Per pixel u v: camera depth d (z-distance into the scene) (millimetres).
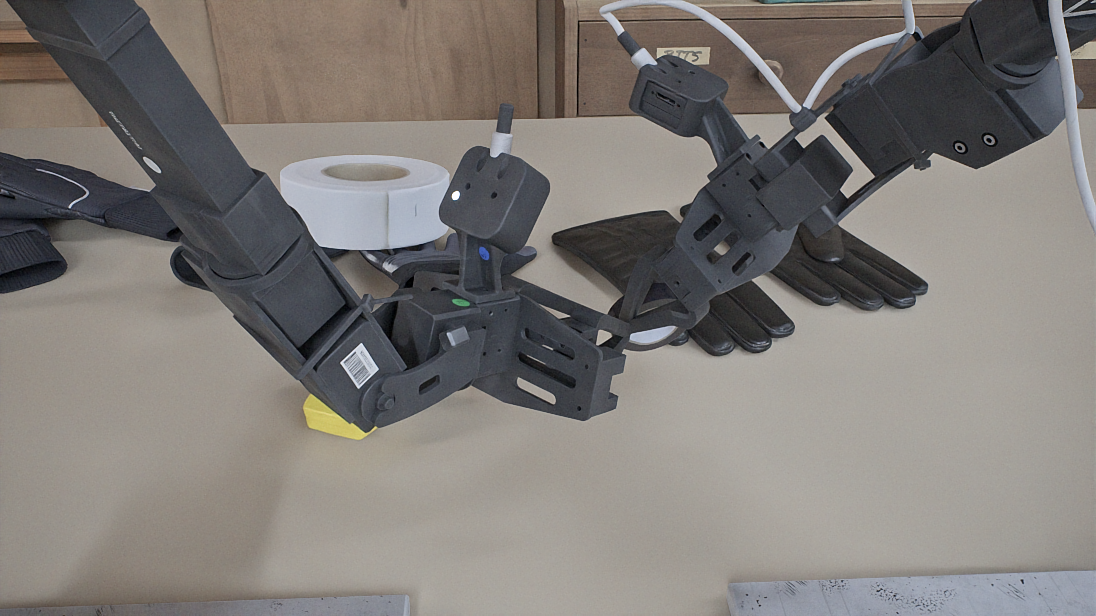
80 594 557
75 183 967
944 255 910
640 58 587
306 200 857
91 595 557
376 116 1667
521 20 1593
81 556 583
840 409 706
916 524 604
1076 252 914
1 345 782
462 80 1641
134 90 323
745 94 1384
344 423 659
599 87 1371
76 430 687
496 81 1644
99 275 881
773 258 600
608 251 882
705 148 1141
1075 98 406
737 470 648
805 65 1366
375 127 1204
